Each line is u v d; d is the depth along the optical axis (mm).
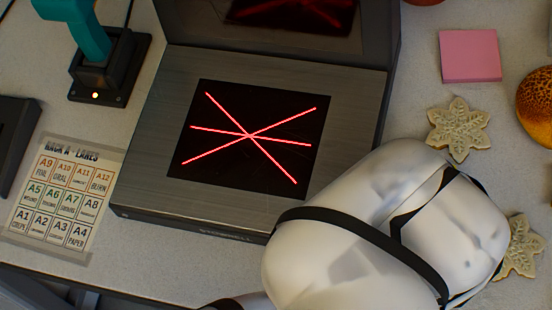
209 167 895
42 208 951
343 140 886
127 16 1064
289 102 919
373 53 902
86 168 968
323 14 863
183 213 874
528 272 816
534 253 828
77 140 990
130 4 1074
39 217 946
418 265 475
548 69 870
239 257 884
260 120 914
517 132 904
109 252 911
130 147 924
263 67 948
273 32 915
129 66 1013
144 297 880
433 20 995
